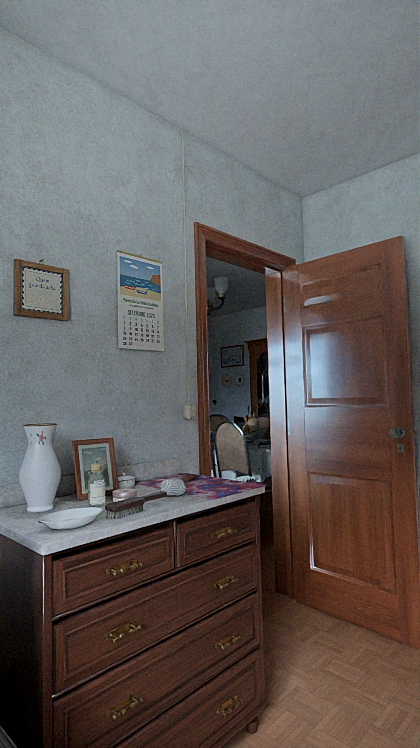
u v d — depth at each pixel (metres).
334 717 1.639
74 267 1.661
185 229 2.099
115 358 1.769
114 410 1.750
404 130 2.171
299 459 2.557
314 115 2.037
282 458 2.693
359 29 1.563
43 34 1.551
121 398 1.778
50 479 1.315
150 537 1.263
